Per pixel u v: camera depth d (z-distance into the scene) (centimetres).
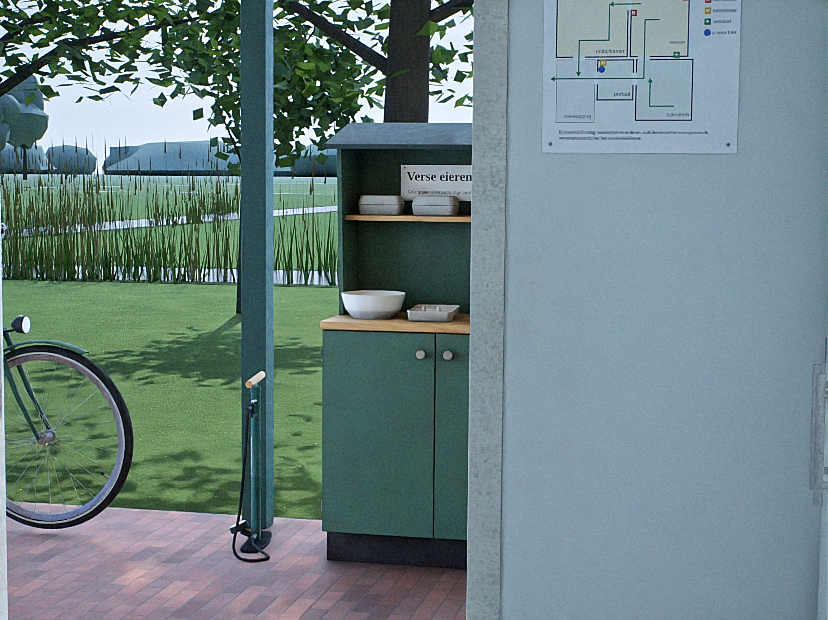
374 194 542.2
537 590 237.2
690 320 228.2
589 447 233.3
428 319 506.3
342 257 524.9
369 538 517.7
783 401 226.2
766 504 228.1
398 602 471.3
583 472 233.9
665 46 225.1
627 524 233.1
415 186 538.0
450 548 511.7
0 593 269.9
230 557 524.8
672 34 224.7
